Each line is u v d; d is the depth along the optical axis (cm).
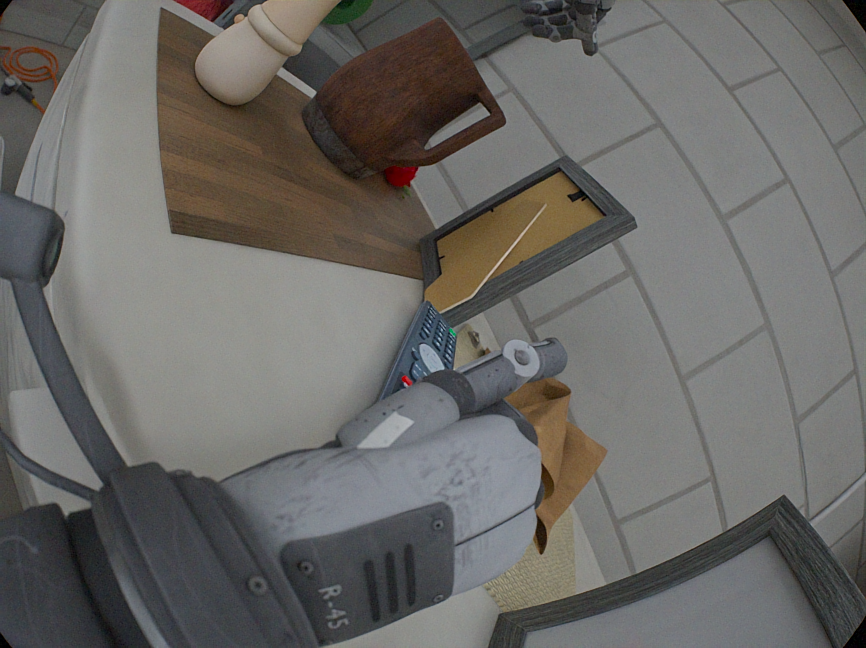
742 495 55.7
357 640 12.8
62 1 51.9
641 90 61.7
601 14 21.1
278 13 18.8
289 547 6.3
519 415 11.6
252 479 7.6
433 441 9.3
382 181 49.9
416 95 32.6
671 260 62.3
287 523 6.6
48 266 5.4
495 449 9.5
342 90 32.3
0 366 28.6
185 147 17.8
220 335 15.7
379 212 42.4
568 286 69.7
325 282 26.0
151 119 15.9
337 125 33.8
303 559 6.3
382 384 26.2
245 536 5.8
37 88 62.6
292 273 23.0
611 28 62.3
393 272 37.4
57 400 5.2
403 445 9.1
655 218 63.0
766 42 46.5
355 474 7.9
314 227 27.6
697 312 60.7
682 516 60.9
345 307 26.8
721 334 58.8
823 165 45.5
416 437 9.4
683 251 61.3
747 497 55.2
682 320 61.8
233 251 18.8
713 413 59.3
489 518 9.0
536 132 70.5
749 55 49.7
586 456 40.1
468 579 8.8
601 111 65.3
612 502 66.5
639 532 64.1
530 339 72.6
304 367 20.0
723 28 51.1
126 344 11.1
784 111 48.3
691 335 61.2
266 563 5.6
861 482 39.1
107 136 12.6
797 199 50.0
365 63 31.7
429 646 15.8
